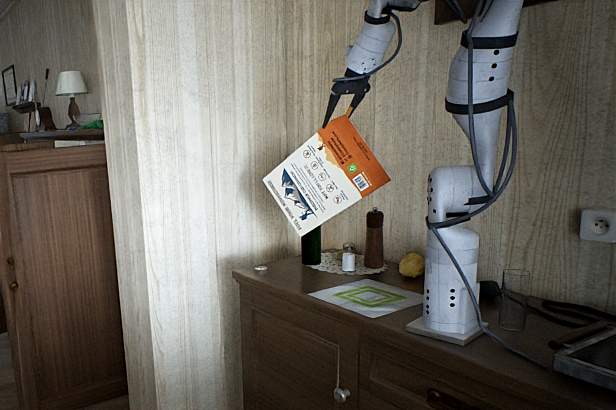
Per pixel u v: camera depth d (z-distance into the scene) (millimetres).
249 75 1873
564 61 1152
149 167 1772
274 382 1614
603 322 1016
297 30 1852
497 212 1337
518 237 1301
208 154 1860
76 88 3536
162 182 1803
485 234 1374
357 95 1302
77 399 2242
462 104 926
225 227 1949
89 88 3780
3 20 5795
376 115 1615
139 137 1736
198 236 1906
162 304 1894
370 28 1160
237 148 1908
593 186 1143
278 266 1668
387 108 1576
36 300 2095
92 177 2098
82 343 2216
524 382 903
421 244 1550
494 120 927
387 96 1569
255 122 1920
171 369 1963
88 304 2194
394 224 1624
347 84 1241
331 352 1363
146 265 1836
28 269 2058
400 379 1176
